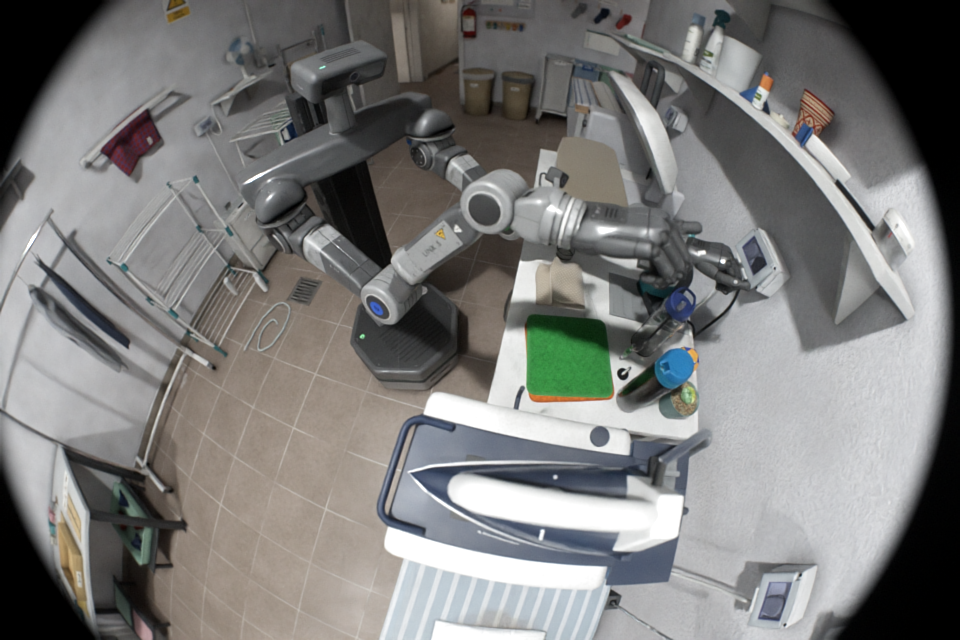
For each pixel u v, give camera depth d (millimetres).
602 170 902
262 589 875
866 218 114
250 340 1605
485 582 379
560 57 2405
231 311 1727
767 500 299
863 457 113
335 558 1033
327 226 563
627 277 807
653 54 712
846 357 203
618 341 707
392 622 332
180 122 997
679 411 540
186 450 1218
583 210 286
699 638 232
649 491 206
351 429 1367
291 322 1675
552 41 2299
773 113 285
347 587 958
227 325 1670
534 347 699
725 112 552
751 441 413
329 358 1557
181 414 1331
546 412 626
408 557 279
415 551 281
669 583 447
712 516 438
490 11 2110
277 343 1603
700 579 358
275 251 1995
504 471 278
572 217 285
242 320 1688
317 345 1597
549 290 771
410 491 312
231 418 1355
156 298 966
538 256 846
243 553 967
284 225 533
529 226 311
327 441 1330
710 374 643
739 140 515
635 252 254
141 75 515
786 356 367
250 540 1016
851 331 196
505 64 2719
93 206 612
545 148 2669
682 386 565
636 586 565
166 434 1247
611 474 264
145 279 1140
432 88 3809
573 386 648
